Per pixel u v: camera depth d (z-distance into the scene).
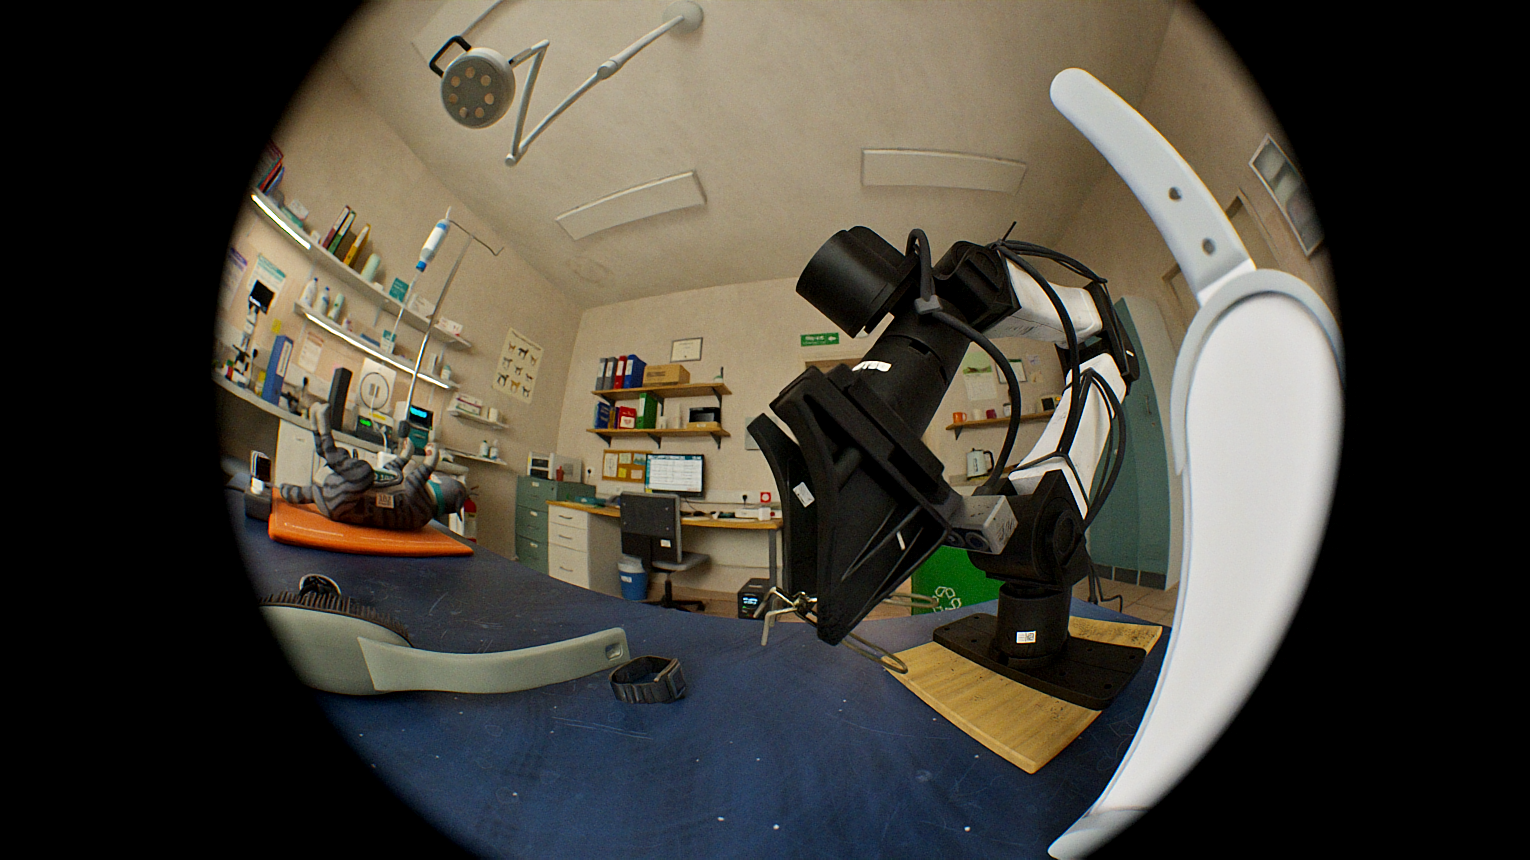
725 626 0.314
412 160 0.902
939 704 0.125
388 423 0.864
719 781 0.077
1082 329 0.241
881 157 1.671
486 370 2.027
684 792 0.064
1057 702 0.077
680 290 3.195
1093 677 0.073
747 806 0.059
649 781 0.067
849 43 1.002
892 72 1.137
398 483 0.276
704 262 2.795
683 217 2.248
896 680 0.178
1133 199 1.079
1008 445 0.176
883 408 0.141
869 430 0.128
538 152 1.414
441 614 0.145
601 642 0.161
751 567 2.263
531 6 0.471
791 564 0.163
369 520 0.193
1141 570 0.852
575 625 0.247
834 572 0.126
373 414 0.766
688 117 1.441
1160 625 0.078
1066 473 0.162
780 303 2.977
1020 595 0.156
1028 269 0.182
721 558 2.234
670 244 2.530
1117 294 1.522
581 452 2.798
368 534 0.170
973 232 2.287
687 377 2.798
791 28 0.938
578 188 1.804
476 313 1.897
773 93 1.327
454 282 1.631
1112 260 1.498
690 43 0.984
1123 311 1.189
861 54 1.058
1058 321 0.229
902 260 0.209
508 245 2.165
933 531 0.133
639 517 1.738
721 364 2.862
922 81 1.155
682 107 1.369
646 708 0.138
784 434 0.188
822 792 0.069
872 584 0.129
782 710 0.153
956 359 0.182
